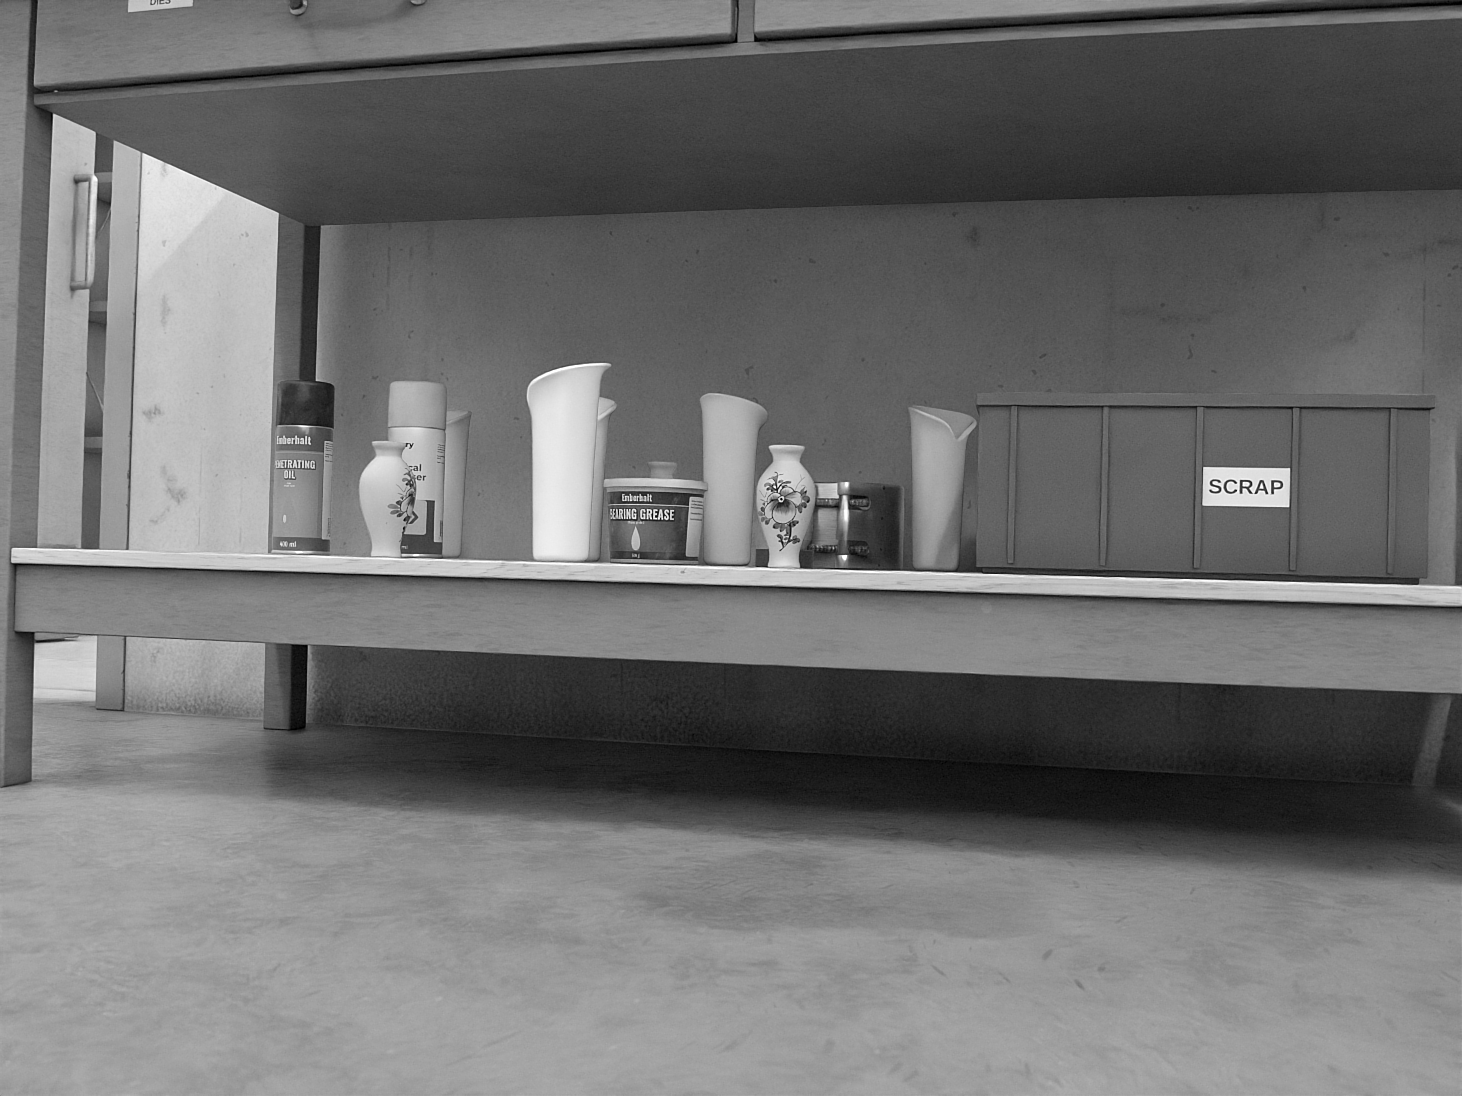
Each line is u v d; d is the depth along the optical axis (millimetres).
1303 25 1153
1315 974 885
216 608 1383
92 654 3225
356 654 2045
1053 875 1162
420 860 1156
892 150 1546
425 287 2026
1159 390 1785
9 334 1434
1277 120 1399
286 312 1973
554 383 1380
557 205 1827
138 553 1396
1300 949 944
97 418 4123
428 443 1583
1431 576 1705
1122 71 1277
